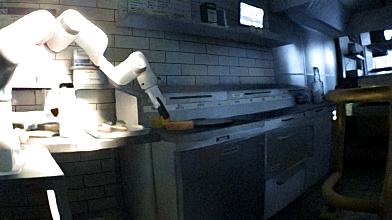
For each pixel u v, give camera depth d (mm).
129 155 1543
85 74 1563
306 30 3675
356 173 2164
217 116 1624
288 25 3302
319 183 2197
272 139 1477
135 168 1469
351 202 984
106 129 1028
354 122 2632
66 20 798
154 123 1379
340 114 1516
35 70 1442
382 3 2972
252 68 2689
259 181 1380
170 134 1116
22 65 1376
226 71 2442
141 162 1391
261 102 2089
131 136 1087
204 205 1122
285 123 1619
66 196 531
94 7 1724
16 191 449
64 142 905
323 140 1992
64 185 533
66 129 996
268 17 2993
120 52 1822
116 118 1760
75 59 1530
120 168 1729
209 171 1157
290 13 3056
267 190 1427
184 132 1157
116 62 1797
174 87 1909
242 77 2576
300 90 2454
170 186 1124
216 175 1181
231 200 1232
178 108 1585
